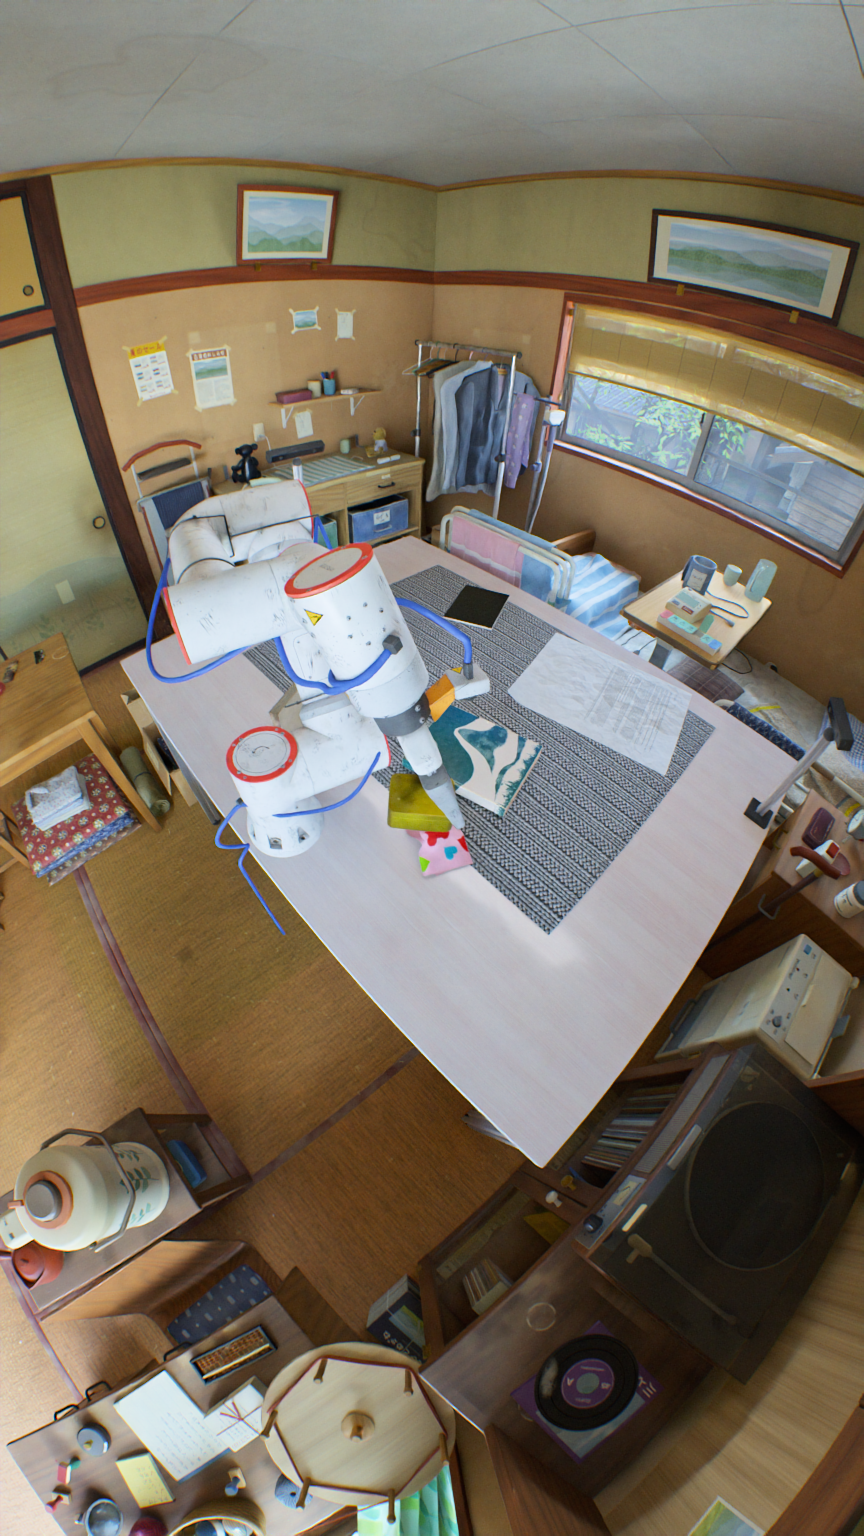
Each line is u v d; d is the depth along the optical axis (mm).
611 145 956
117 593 2293
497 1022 679
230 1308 804
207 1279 858
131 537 2140
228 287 1599
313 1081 1276
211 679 1153
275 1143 1148
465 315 2197
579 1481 281
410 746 462
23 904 1550
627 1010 687
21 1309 688
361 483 2368
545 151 1113
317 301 1900
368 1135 1183
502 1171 1121
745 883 1398
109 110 585
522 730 1069
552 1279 517
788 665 2028
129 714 2227
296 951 1541
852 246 803
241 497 674
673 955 744
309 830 844
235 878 1701
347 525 2498
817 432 1391
